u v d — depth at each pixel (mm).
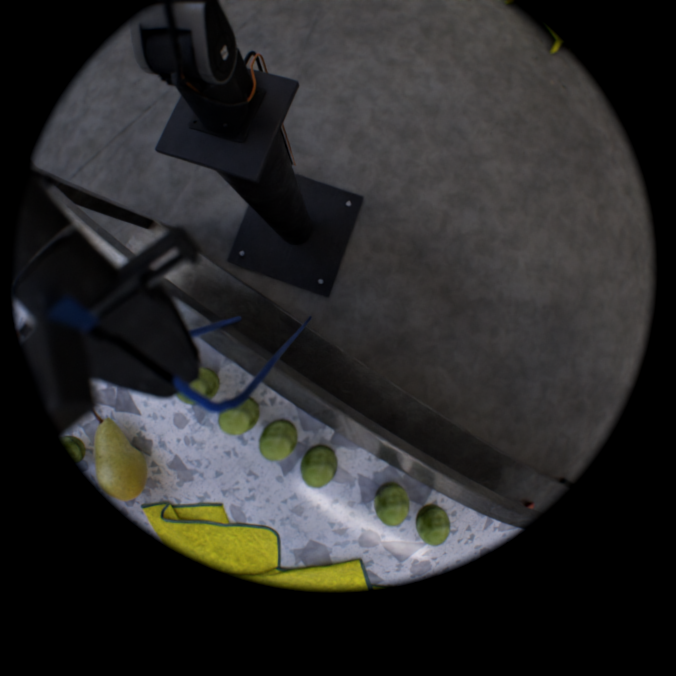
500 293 1134
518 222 1158
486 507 316
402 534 312
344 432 326
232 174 382
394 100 1202
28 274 116
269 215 694
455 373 1109
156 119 1200
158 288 186
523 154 1183
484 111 1199
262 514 315
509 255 1146
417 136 1188
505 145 1186
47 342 92
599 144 1190
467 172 1175
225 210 1164
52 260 124
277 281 1140
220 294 907
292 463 321
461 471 858
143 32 230
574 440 1079
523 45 1233
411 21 1239
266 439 274
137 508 314
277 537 311
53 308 121
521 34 1240
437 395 1102
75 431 322
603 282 1136
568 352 1112
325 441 323
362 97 1203
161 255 158
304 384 339
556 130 1193
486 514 315
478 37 1234
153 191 1172
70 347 103
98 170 1182
